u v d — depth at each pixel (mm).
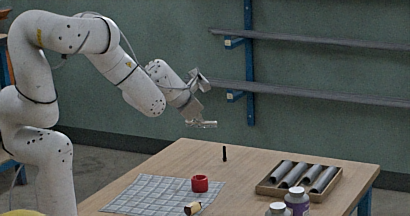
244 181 2460
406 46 3984
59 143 1867
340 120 4399
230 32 4294
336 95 4223
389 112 4276
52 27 1717
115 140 5013
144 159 4885
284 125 4537
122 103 4878
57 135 1876
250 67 4430
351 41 4079
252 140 4654
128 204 2287
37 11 1784
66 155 1891
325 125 4445
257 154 2685
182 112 2162
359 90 4286
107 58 1920
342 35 4193
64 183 1915
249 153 2693
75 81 4936
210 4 4393
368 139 4386
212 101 4643
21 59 1763
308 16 4217
